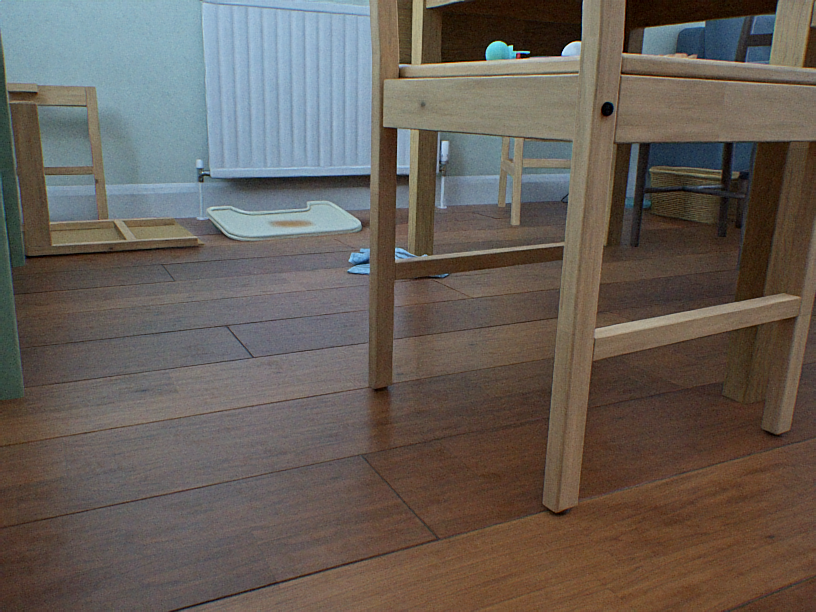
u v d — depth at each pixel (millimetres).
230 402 1010
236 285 1647
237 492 779
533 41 2019
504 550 689
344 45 2600
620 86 647
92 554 668
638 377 1142
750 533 727
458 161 3019
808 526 742
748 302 855
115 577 636
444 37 1897
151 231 2252
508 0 1888
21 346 1214
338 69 2610
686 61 686
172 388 1054
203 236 2223
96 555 666
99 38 2323
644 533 722
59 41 2276
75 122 2353
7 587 620
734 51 3195
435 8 1760
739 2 1762
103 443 882
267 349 1229
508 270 1867
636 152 3433
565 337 702
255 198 2663
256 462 845
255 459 852
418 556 677
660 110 680
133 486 786
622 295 1642
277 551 679
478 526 728
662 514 757
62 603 602
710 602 623
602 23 618
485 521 737
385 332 1040
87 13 2291
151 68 2413
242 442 893
